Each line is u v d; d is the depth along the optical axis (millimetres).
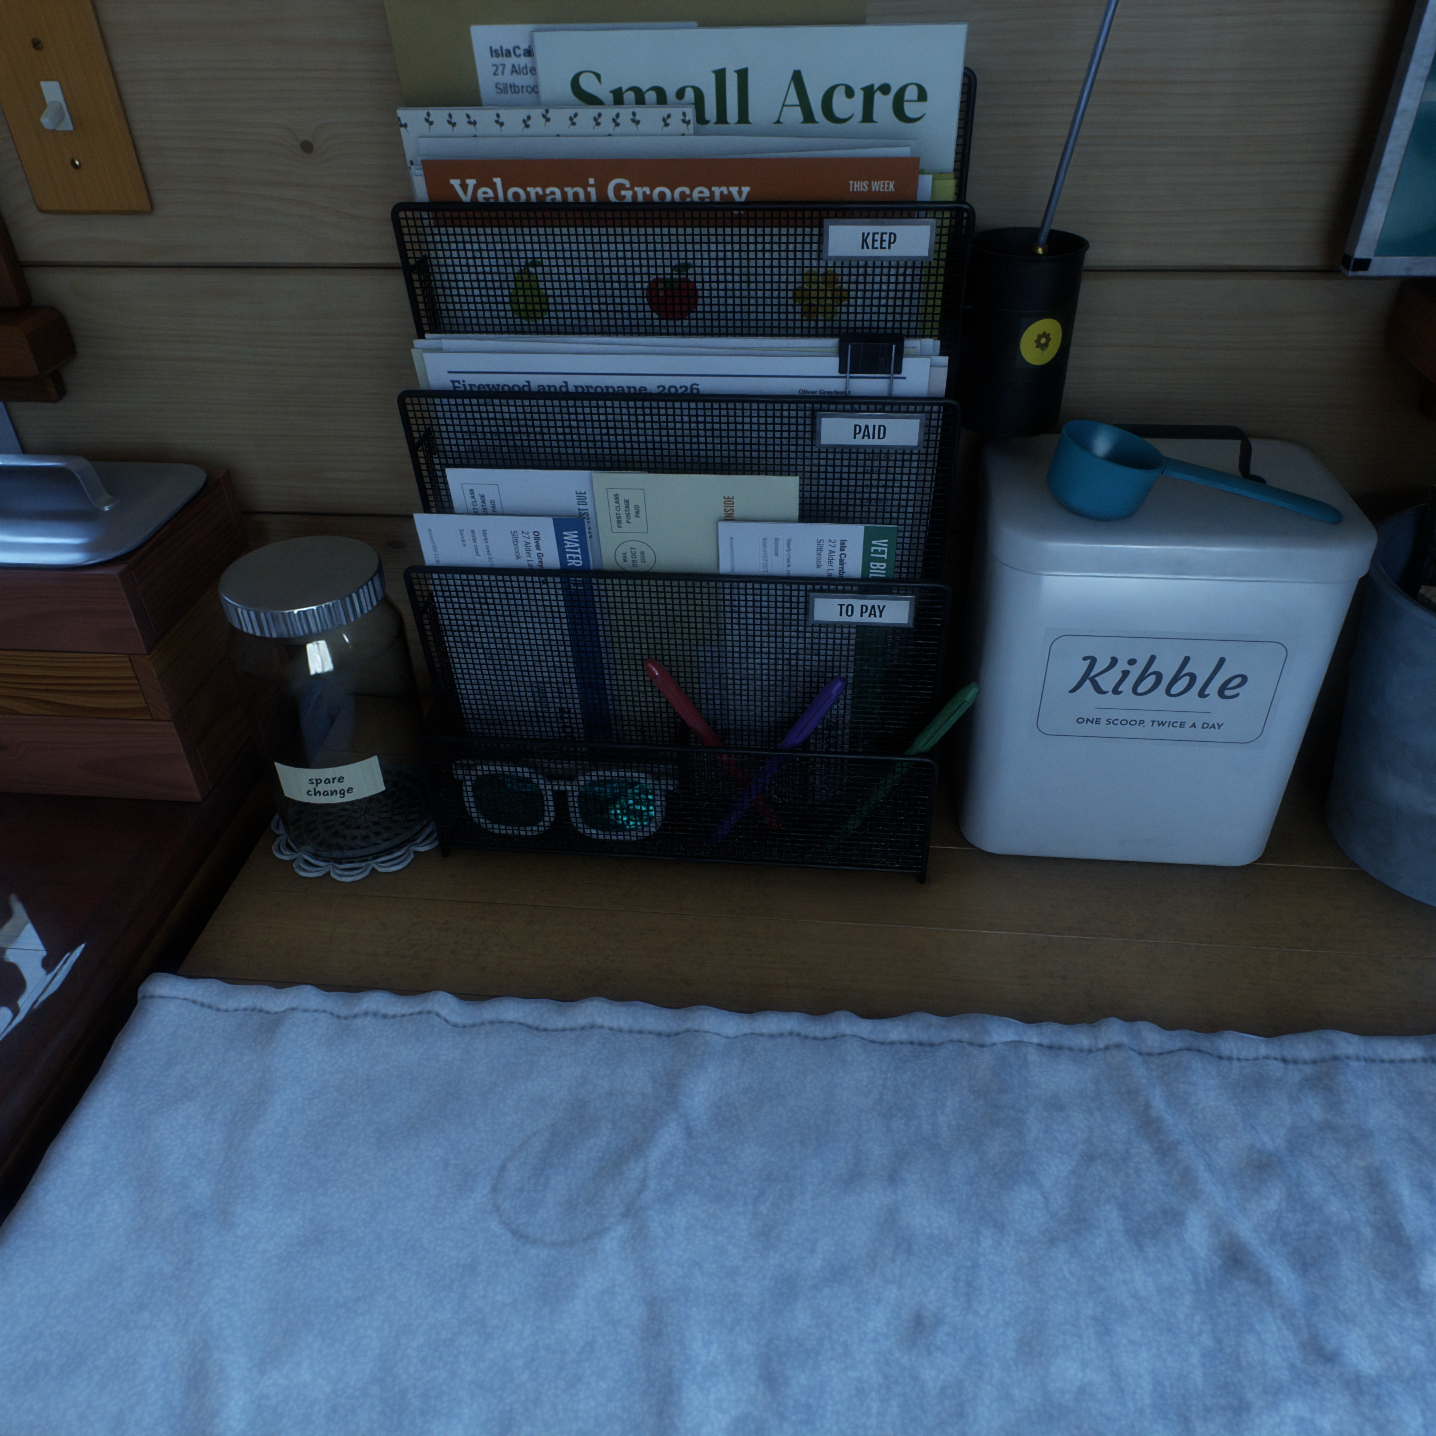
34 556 623
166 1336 480
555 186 581
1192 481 574
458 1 546
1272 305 651
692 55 547
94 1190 534
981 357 615
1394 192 580
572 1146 547
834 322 615
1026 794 678
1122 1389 454
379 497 782
